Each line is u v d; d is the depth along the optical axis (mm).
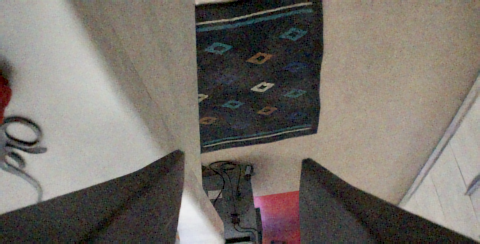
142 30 327
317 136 1886
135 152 253
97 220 53
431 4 1201
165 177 84
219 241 462
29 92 188
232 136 1787
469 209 1715
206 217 390
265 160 2046
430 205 2228
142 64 314
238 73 1411
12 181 274
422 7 1211
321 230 81
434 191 2147
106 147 243
